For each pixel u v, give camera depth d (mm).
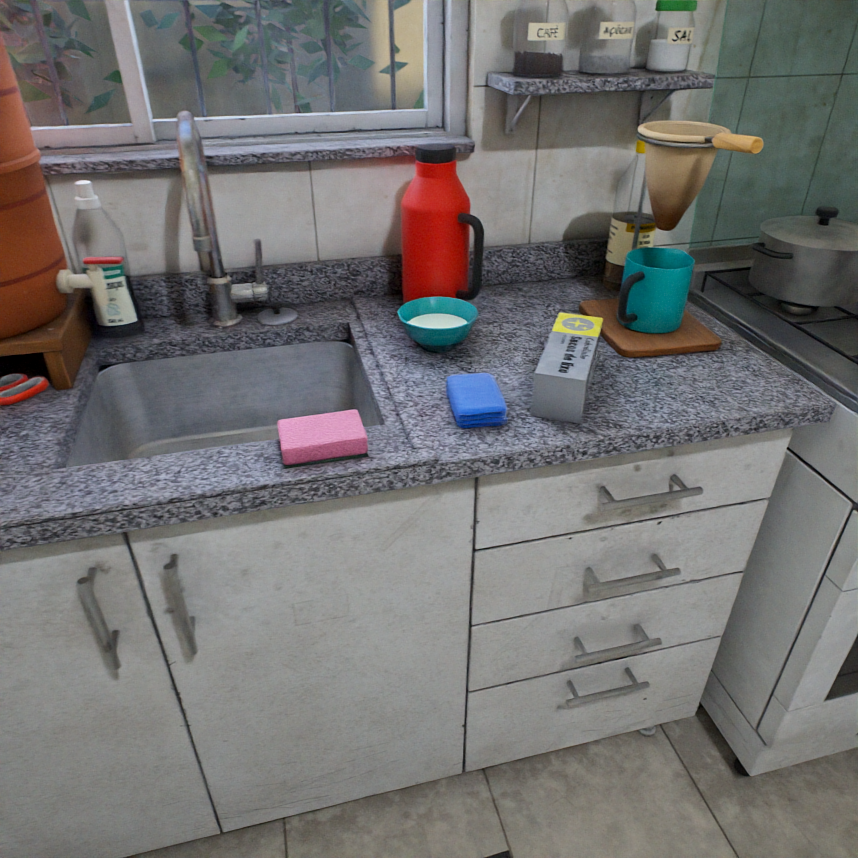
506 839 1269
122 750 989
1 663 850
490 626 1046
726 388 960
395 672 1048
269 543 854
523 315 1175
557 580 1027
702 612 1165
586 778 1367
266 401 1185
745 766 1311
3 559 771
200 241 881
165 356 1105
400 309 1059
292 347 1153
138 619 866
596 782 1360
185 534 815
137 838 1110
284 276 1185
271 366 1159
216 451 832
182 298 1162
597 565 1032
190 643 851
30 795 991
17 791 980
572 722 1249
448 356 1045
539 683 1158
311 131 1172
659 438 878
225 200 1122
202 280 1154
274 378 1169
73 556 792
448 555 942
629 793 1341
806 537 1070
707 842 1264
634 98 1199
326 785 1162
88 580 768
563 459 856
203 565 846
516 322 1150
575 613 1081
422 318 1090
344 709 1065
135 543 804
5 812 998
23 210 867
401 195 1189
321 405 1214
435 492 876
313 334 1148
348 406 1197
